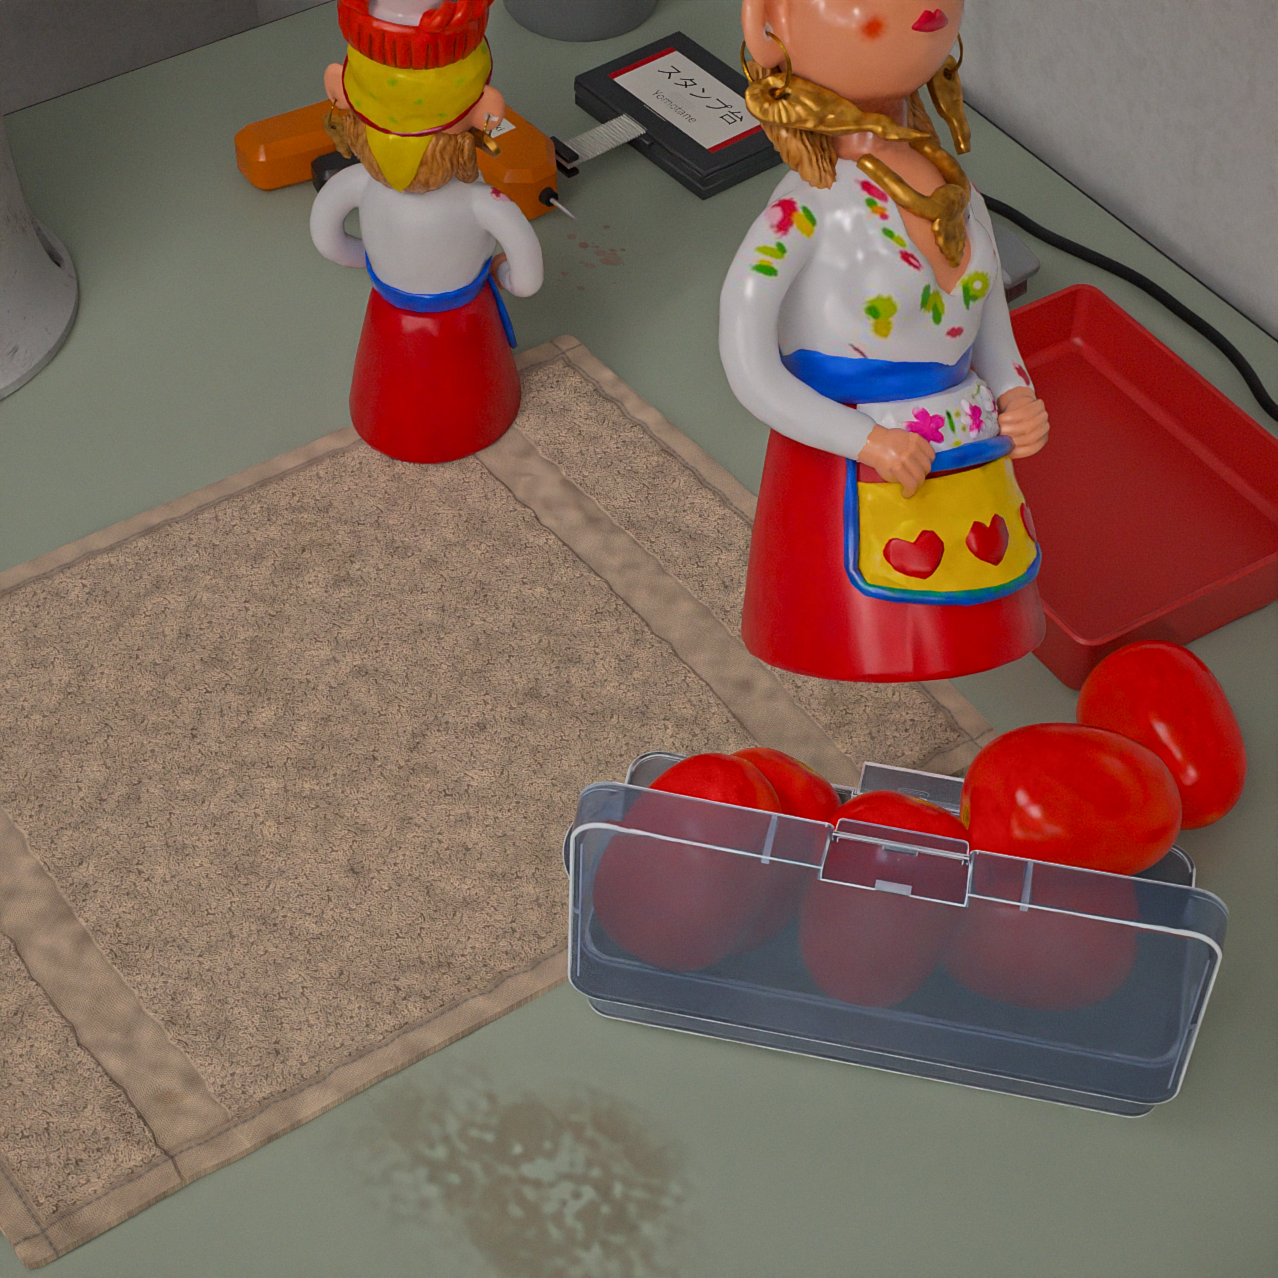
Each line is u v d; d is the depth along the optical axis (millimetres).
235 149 1197
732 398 1109
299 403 1103
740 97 1229
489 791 956
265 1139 855
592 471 1072
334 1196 845
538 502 1059
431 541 1043
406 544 1042
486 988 896
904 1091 875
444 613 1016
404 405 1057
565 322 1141
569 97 1254
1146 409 1103
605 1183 849
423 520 1051
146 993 893
